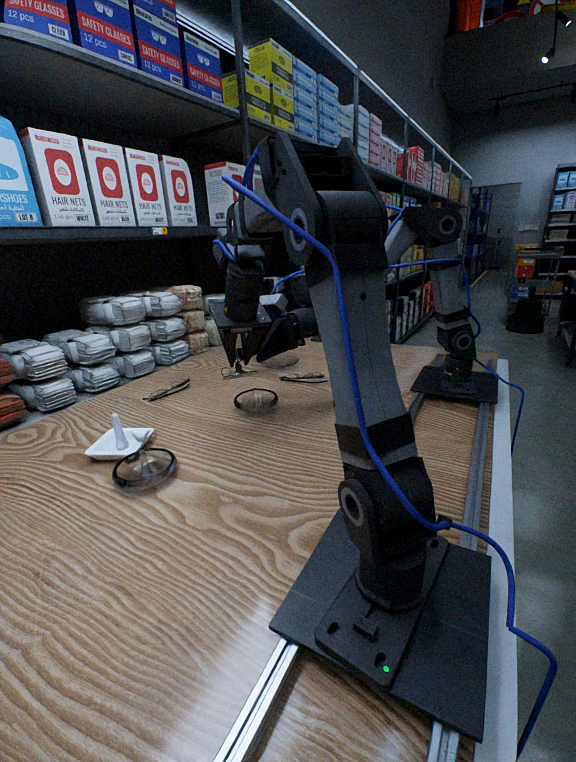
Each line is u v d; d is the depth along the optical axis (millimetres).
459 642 325
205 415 851
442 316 820
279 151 328
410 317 4381
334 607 352
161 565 452
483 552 447
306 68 1747
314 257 318
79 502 574
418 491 326
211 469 644
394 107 2789
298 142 345
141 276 1662
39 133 850
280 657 329
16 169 833
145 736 291
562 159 6216
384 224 324
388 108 2862
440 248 754
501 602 388
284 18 1629
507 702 304
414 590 341
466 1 5208
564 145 6141
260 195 410
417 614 341
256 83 1460
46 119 1238
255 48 1527
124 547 483
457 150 6961
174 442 740
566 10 4556
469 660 310
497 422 756
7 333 1219
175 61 1136
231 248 584
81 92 1084
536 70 4968
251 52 1541
